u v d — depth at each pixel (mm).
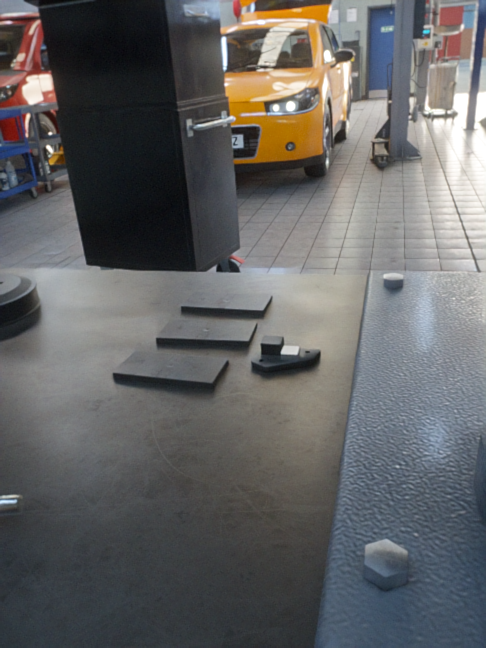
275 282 642
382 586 221
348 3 13343
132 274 702
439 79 8820
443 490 269
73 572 289
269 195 5072
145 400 434
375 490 272
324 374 451
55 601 274
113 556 297
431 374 365
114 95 2486
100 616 265
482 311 444
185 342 516
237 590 273
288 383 442
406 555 226
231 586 275
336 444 369
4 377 483
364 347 404
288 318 552
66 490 347
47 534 315
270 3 13366
